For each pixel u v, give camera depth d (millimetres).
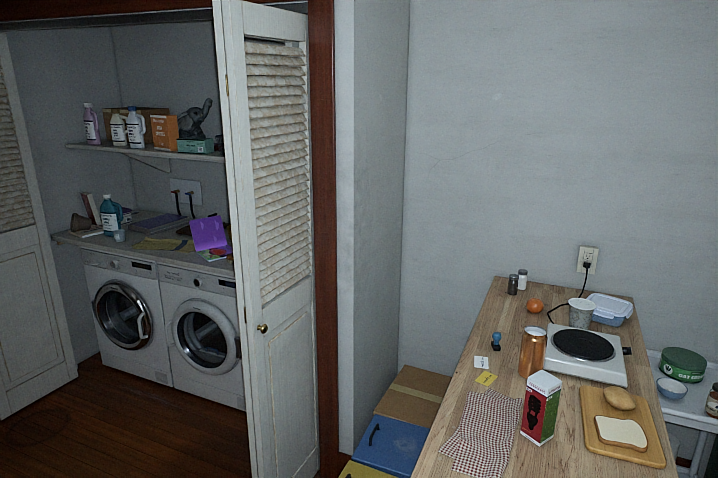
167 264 2575
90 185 3051
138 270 2683
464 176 2185
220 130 2916
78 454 2381
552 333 1634
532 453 1184
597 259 2053
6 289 2526
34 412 2680
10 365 2599
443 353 2496
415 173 2276
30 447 2426
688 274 1927
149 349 2853
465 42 2020
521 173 2079
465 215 2235
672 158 1836
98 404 2746
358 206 1829
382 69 1873
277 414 1855
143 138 2689
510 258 2206
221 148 2437
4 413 2603
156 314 2735
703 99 1745
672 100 1784
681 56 1735
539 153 2026
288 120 1654
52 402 2762
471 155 2145
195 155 2475
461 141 2145
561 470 1133
